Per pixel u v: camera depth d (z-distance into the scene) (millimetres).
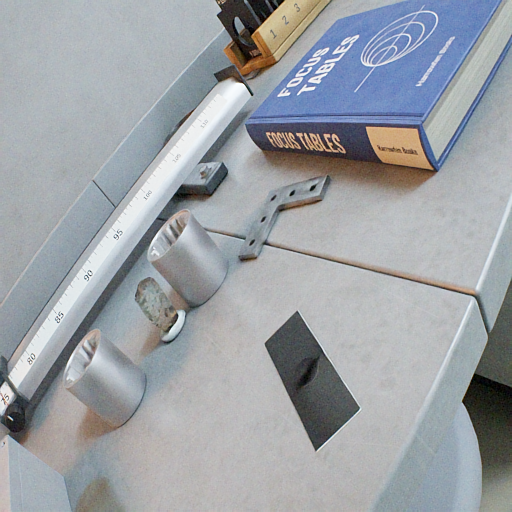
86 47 642
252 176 391
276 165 371
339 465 162
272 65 591
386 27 324
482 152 211
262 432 199
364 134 257
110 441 279
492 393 921
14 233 615
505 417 861
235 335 261
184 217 311
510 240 181
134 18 680
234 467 196
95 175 657
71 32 623
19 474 237
